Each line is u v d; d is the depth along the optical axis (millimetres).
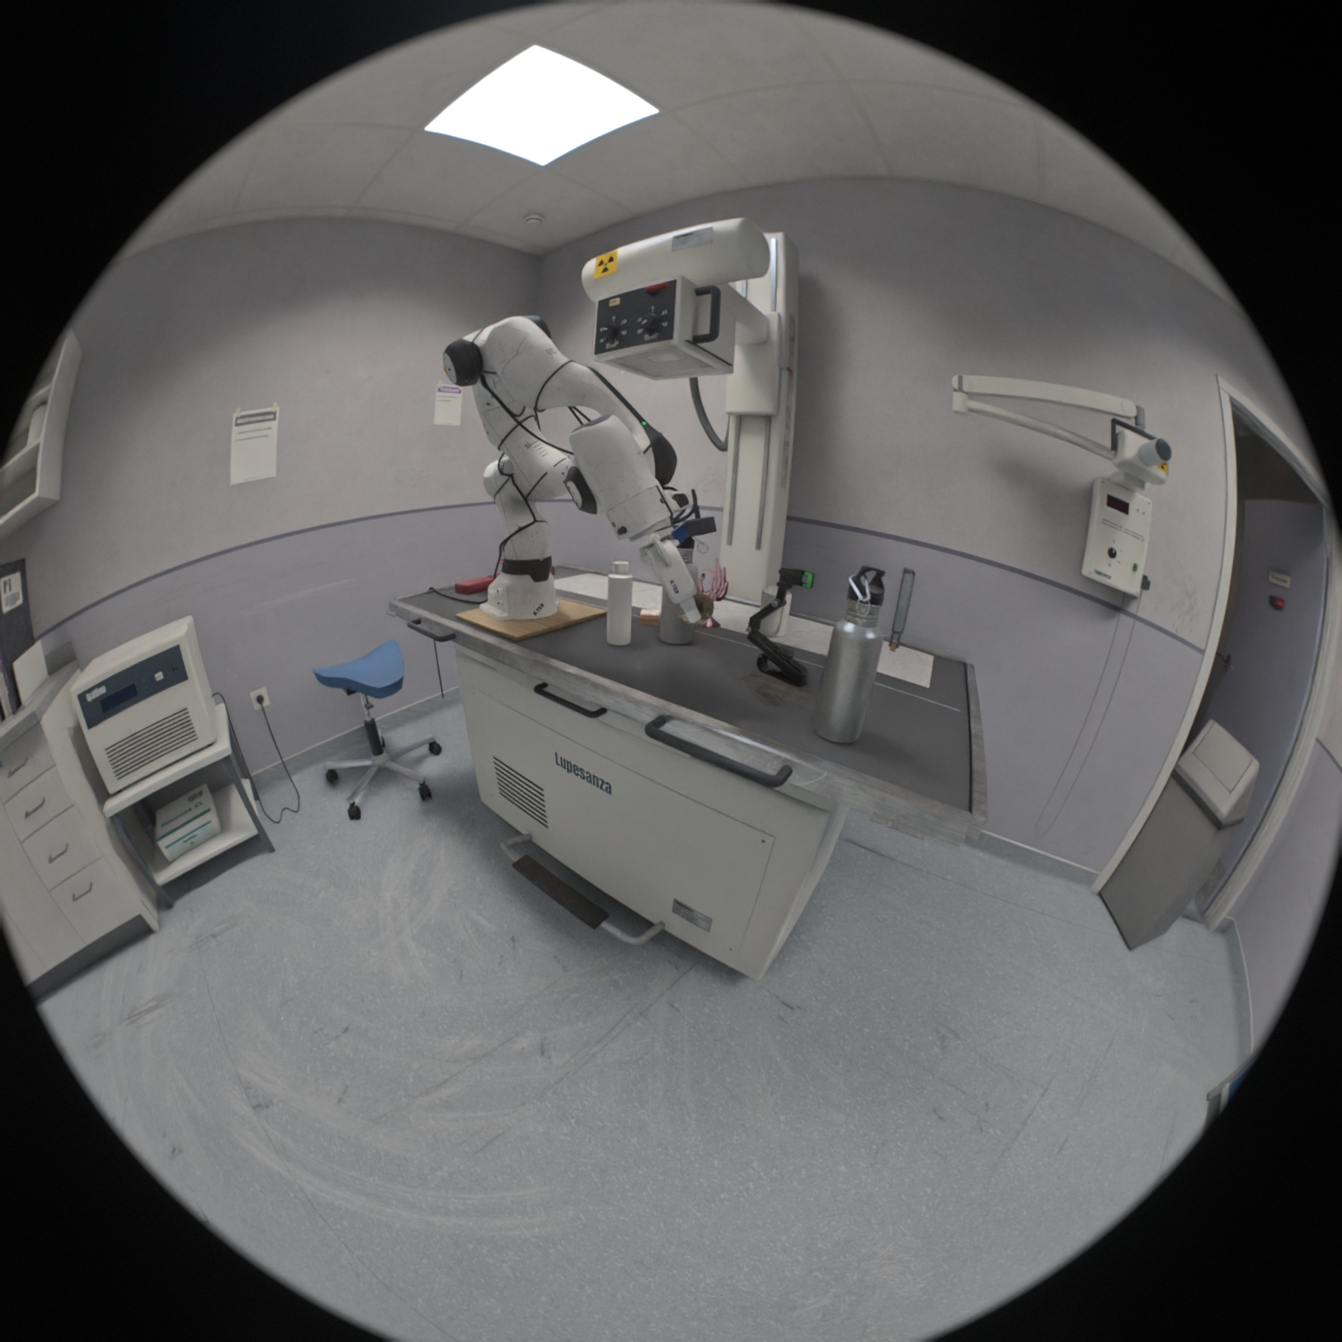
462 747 1918
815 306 1072
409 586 1841
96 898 360
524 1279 215
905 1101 609
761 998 944
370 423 1373
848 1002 908
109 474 434
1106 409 540
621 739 907
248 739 1315
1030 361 733
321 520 1370
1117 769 941
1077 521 852
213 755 896
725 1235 364
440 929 1055
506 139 519
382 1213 267
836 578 1440
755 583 1395
